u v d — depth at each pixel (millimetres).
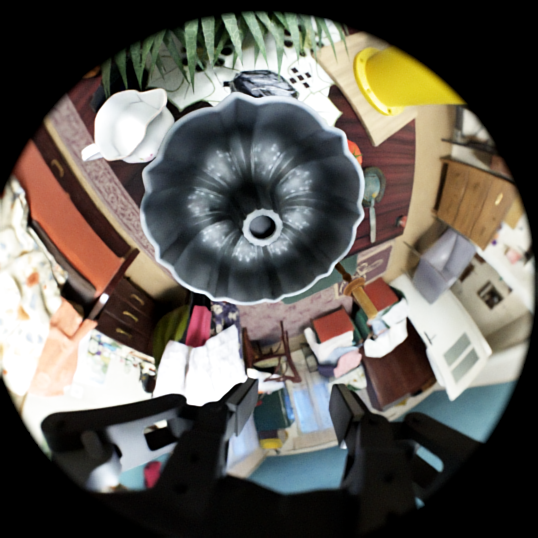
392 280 1654
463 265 555
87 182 295
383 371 1612
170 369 479
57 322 170
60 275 205
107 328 527
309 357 2876
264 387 1304
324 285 682
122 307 688
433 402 760
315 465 962
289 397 2350
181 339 577
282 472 963
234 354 756
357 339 1546
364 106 69
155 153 90
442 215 615
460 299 1380
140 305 853
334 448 1286
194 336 636
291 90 60
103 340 528
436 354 776
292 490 526
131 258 644
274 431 1645
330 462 918
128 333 668
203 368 521
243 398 55
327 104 84
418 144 321
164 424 748
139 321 795
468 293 1107
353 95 59
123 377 682
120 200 478
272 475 915
